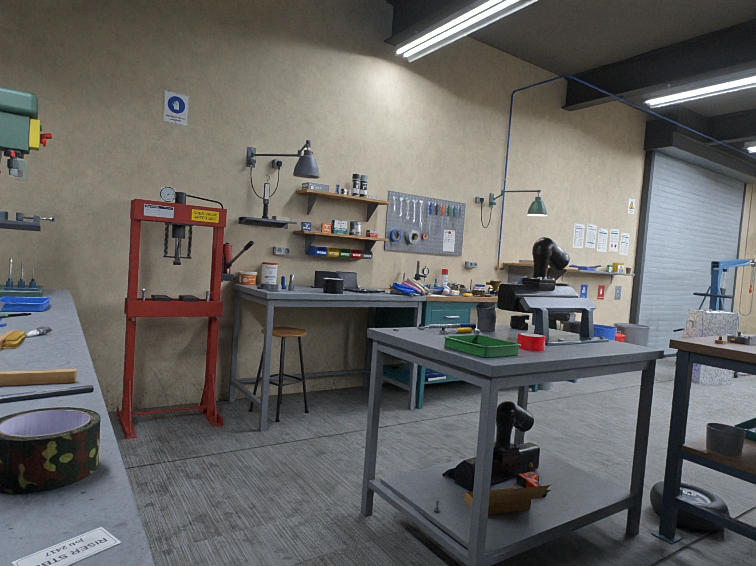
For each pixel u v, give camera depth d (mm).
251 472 2545
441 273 4818
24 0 2860
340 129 4073
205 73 3448
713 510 2065
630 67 5032
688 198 7291
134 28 3183
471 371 1671
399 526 2131
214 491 2320
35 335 1275
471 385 4719
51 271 3039
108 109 3139
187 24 3357
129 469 2481
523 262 5138
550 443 3290
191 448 2791
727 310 8358
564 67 5326
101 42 3088
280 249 3824
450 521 1844
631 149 6493
